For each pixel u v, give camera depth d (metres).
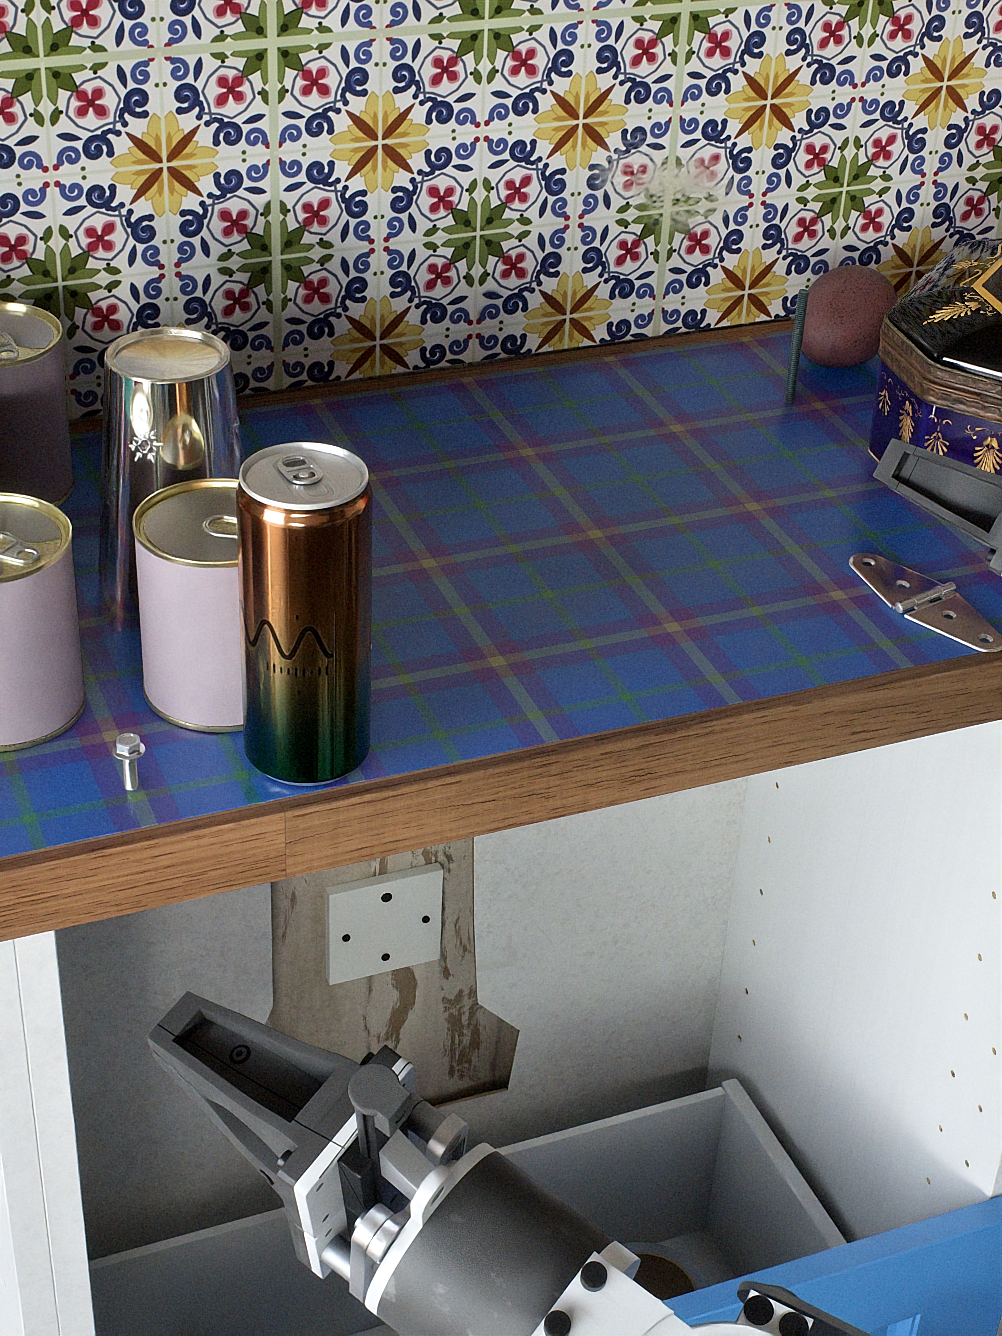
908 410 1.164
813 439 1.234
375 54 1.163
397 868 1.514
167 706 0.975
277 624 0.891
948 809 1.304
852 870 1.435
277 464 0.886
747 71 1.258
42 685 0.946
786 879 1.532
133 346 0.999
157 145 1.144
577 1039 1.650
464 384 1.273
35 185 1.131
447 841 0.976
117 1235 1.573
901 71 1.299
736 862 1.606
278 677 0.907
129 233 1.166
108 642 1.031
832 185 1.325
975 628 1.071
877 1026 1.443
